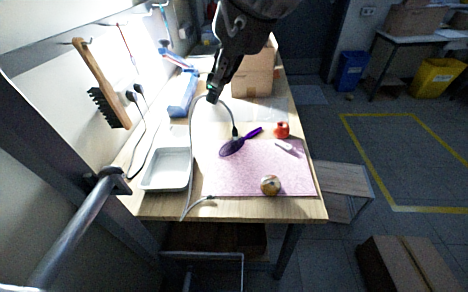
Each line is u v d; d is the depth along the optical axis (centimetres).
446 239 133.8
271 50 86.9
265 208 57.3
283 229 141.0
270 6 19.7
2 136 23.0
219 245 112.9
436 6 199.7
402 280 95.2
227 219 56.4
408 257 102.0
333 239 135.0
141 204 59.4
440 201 153.9
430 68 237.6
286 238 76.9
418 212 147.7
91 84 63.6
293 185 62.3
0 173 41.3
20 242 44.9
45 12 50.2
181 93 93.8
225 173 66.7
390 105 252.7
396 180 168.8
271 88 100.6
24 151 24.8
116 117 65.5
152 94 103.0
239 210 57.1
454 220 143.0
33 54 44.0
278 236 137.5
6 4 42.3
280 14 21.5
